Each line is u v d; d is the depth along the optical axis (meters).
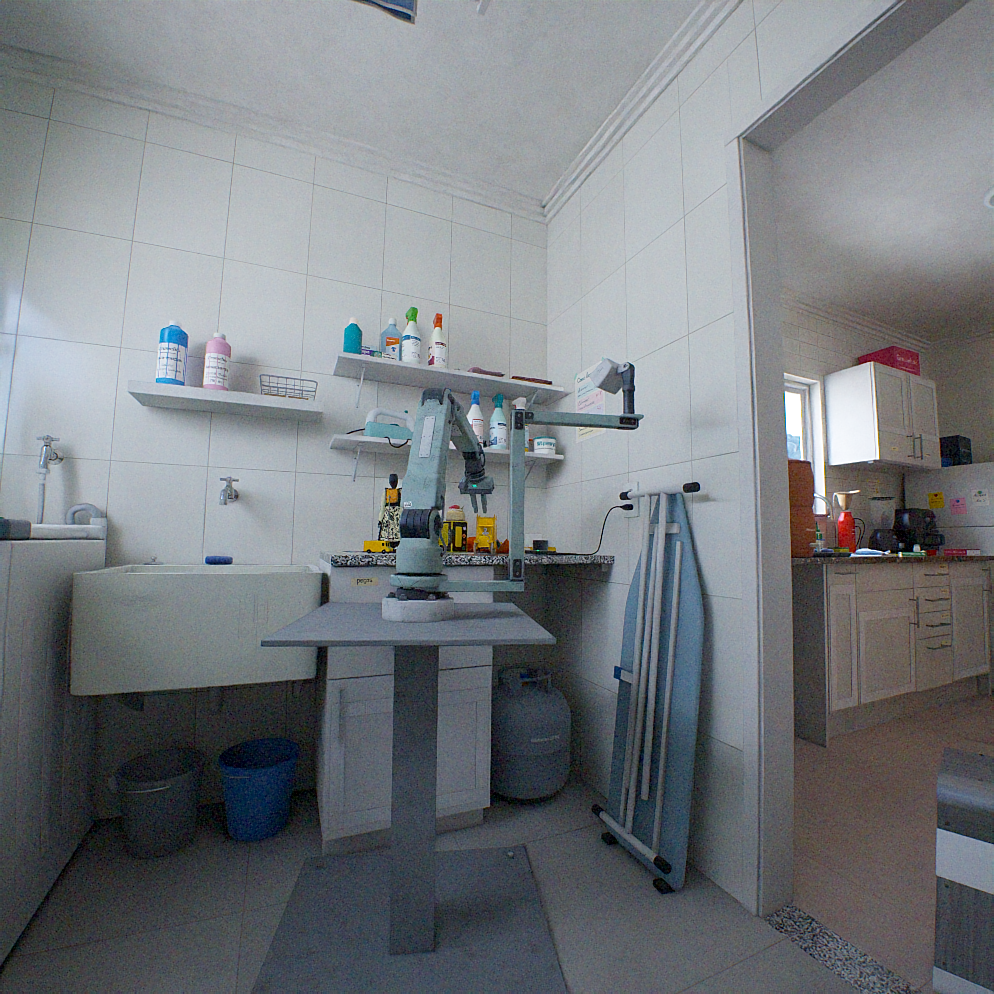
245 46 1.545
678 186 1.555
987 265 2.678
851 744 2.219
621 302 1.815
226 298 1.783
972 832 0.885
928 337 3.677
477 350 2.189
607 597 1.818
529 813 1.656
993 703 2.746
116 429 1.617
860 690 2.310
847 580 2.320
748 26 1.306
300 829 1.528
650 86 1.644
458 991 0.951
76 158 1.608
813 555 2.314
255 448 1.793
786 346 3.083
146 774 1.497
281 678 1.314
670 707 1.368
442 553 1.147
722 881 1.276
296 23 1.474
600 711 1.821
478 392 1.997
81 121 1.618
